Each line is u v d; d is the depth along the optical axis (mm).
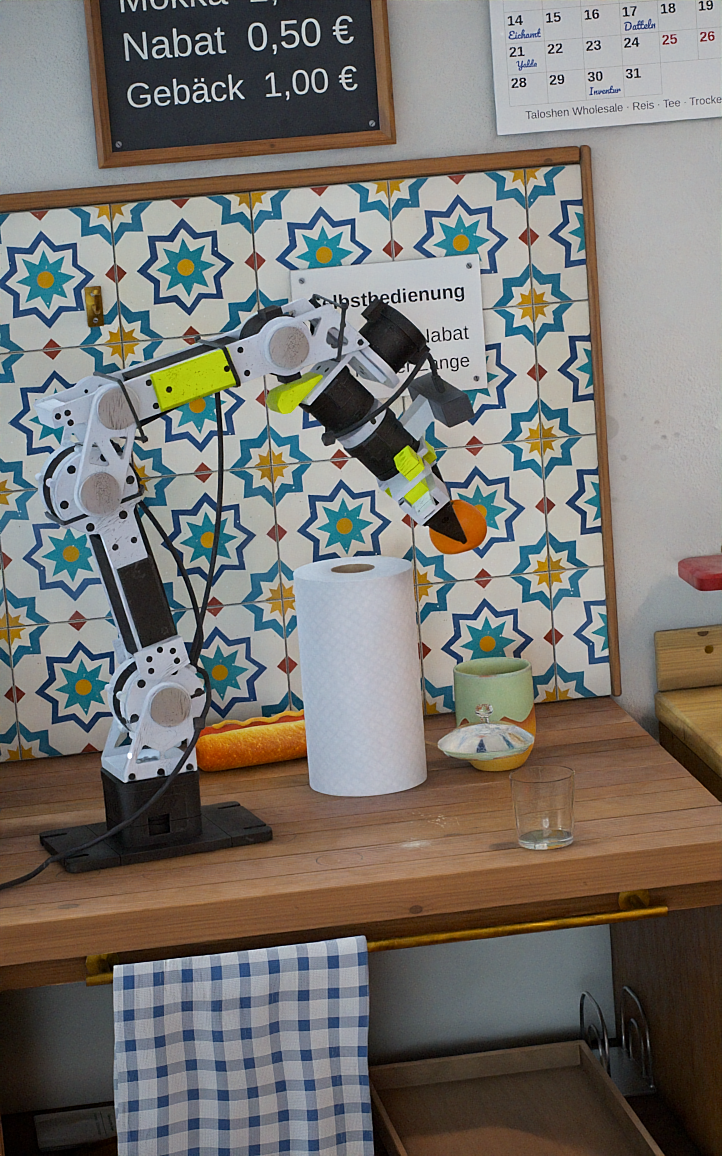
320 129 3601
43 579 3647
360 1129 3185
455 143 3636
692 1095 3513
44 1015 3743
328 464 3675
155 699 3265
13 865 3289
